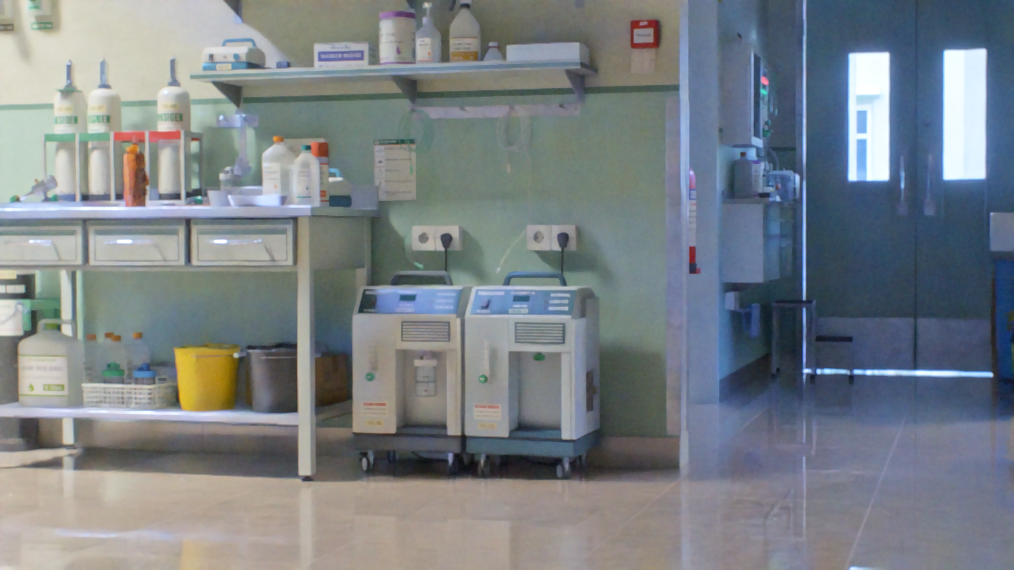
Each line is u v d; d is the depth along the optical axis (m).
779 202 7.765
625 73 5.300
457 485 4.950
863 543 3.994
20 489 4.910
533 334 5.026
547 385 5.126
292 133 5.626
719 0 7.332
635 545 3.980
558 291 5.074
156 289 5.786
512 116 5.402
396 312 5.165
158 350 5.791
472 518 4.370
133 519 4.378
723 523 4.278
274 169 5.181
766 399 7.500
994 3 8.713
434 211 5.493
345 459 5.539
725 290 7.563
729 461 5.450
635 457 5.321
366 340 5.184
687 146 5.379
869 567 3.705
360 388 5.192
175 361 5.774
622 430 5.337
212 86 5.704
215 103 5.702
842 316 8.980
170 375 5.481
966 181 8.776
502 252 5.431
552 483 4.982
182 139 5.544
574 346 4.993
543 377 5.129
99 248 5.185
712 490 4.832
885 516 4.375
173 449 5.778
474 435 5.098
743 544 3.987
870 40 8.895
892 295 8.903
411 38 5.347
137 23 5.776
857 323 8.957
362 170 5.559
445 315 5.120
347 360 5.594
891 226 8.894
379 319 5.172
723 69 7.446
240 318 5.700
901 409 7.047
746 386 8.148
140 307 5.805
